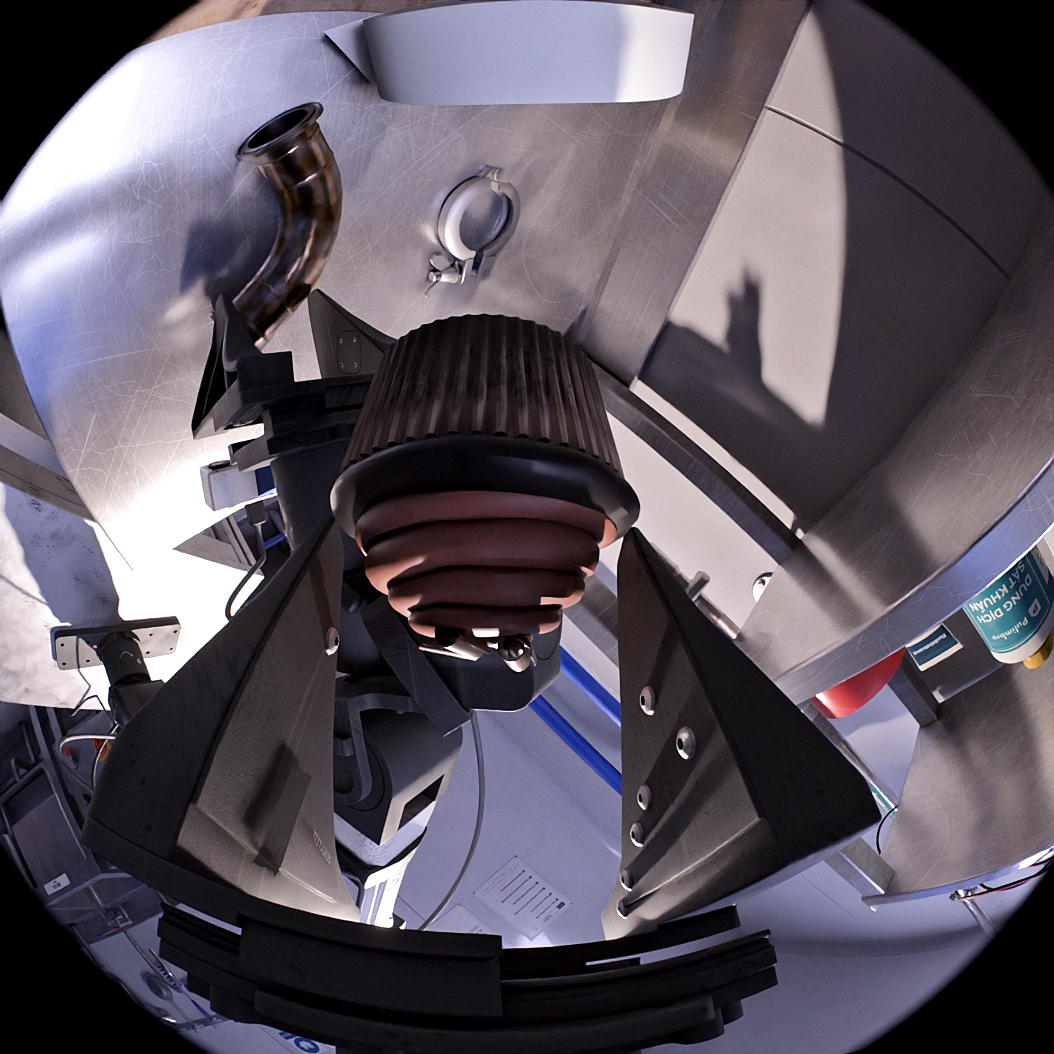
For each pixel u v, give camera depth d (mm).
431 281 323
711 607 477
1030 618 168
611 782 897
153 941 574
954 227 182
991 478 118
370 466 71
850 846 239
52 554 234
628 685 94
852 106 178
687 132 304
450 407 71
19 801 539
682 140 313
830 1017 399
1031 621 168
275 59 97
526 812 1482
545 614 81
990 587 197
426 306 341
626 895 81
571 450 70
